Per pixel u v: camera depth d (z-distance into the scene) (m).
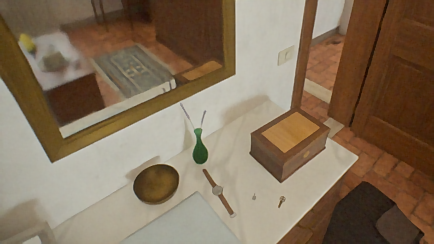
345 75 2.488
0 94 0.659
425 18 1.835
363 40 2.241
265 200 1.018
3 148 0.714
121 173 1.020
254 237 0.908
